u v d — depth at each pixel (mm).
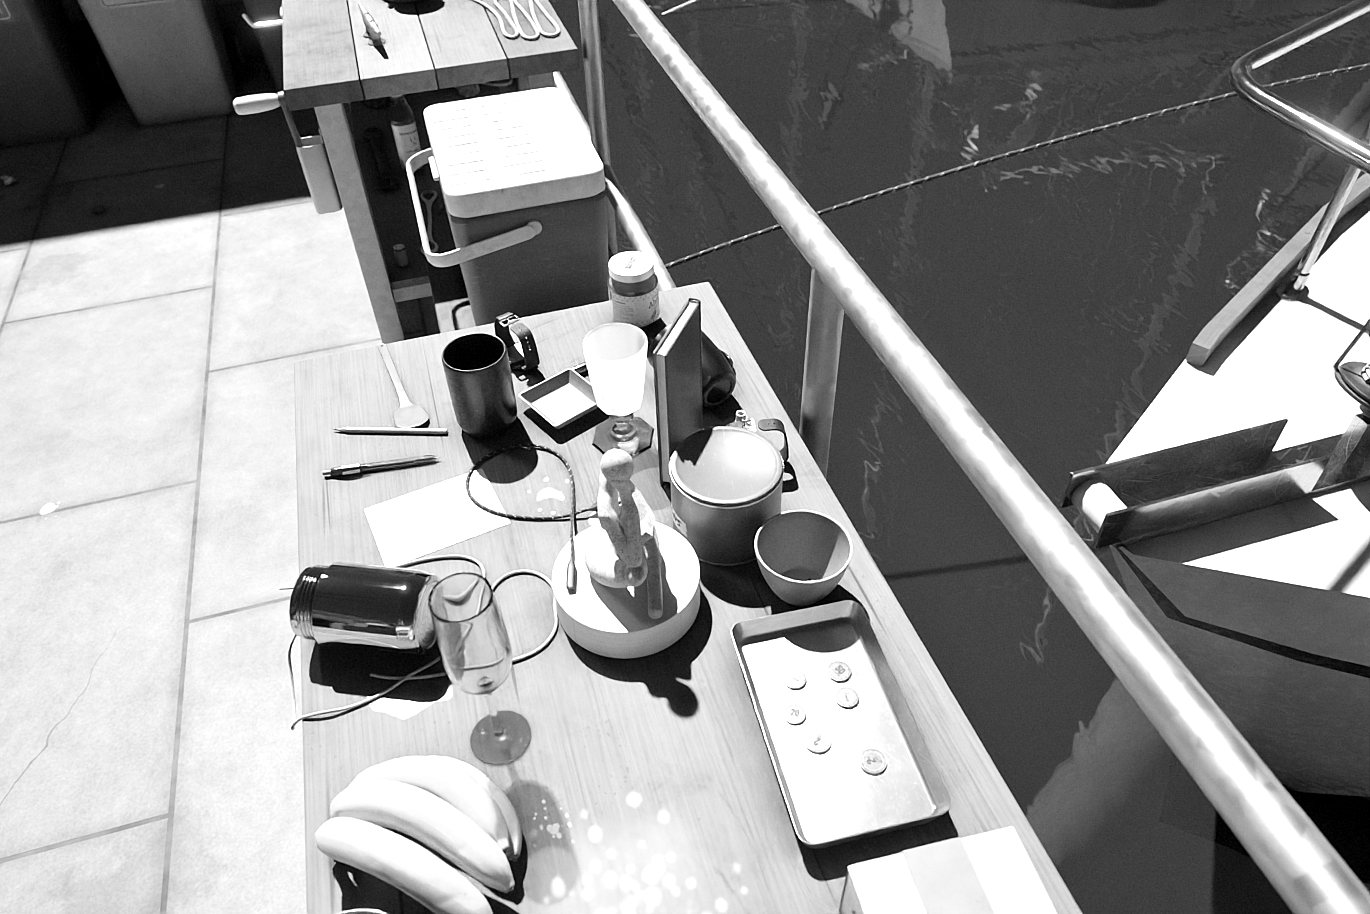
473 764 924
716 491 1041
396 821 800
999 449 854
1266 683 1822
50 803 1793
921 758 897
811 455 1220
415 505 1173
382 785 816
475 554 1115
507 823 850
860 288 1040
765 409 1284
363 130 3165
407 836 874
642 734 942
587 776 912
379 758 931
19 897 1668
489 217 1764
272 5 3729
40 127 3789
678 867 847
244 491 2371
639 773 912
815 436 1274
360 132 3155
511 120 1930
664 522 1143
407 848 777
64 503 2359
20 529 2300
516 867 851
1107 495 1553
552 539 1128
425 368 1368
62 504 2357
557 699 973
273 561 2205
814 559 1072
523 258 1838
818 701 954
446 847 788
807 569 1077
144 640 2055
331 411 1306
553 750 932
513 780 911
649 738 938
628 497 933
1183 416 1786
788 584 988
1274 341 1940
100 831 1751
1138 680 695
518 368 1348
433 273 2226
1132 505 1613
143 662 2014
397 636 961
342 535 1142
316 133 3805
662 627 985
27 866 1708
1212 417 1782
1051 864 840
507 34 2178
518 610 1055
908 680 977
